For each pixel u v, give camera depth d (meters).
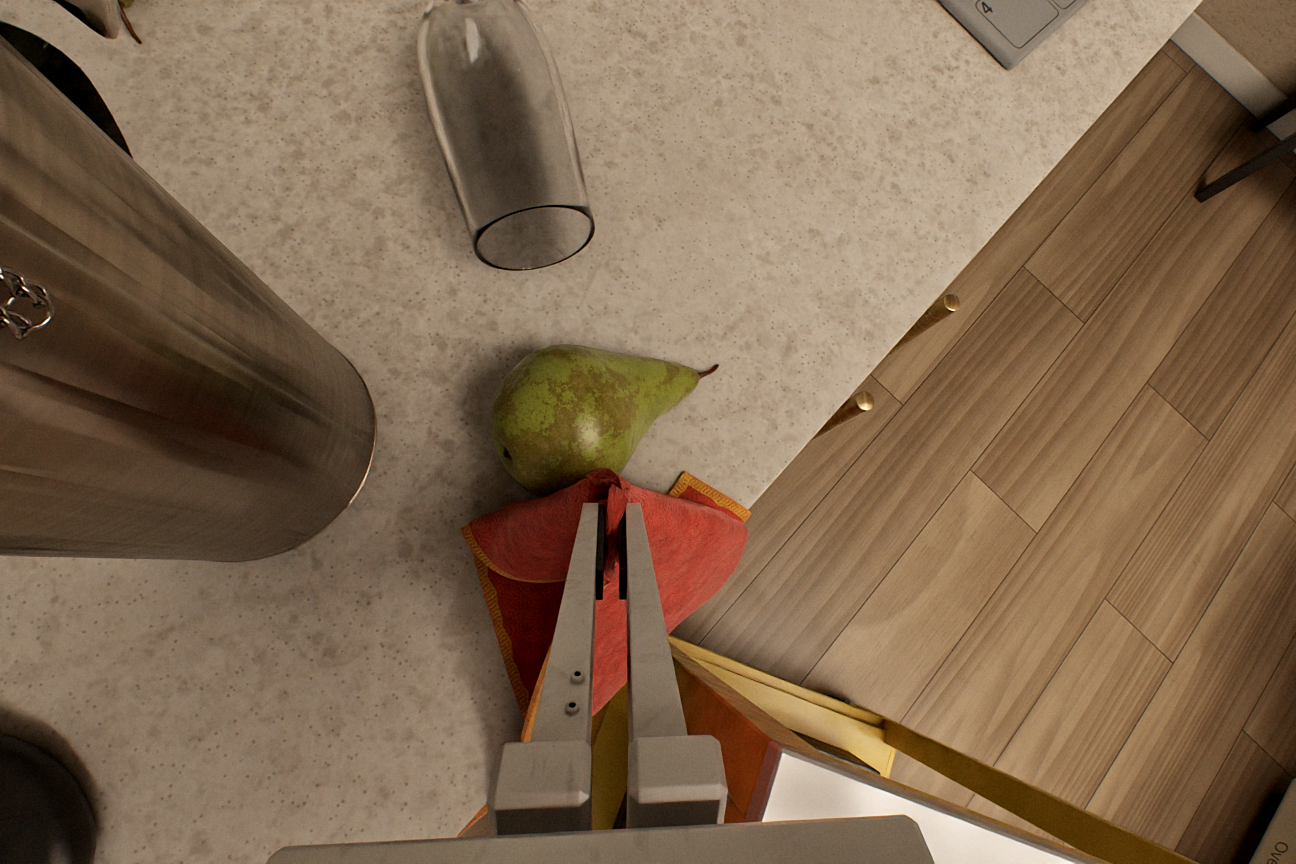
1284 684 1.329
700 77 0.343
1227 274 1.524
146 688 0.247
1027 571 1.289
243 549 0.232
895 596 1.235
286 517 0.228
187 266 0.144
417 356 0.289
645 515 0.213
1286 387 1.484
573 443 0.238
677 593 0.272
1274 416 1.462
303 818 0.247
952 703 1.211
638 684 0.129
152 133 0.291
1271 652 1.339
